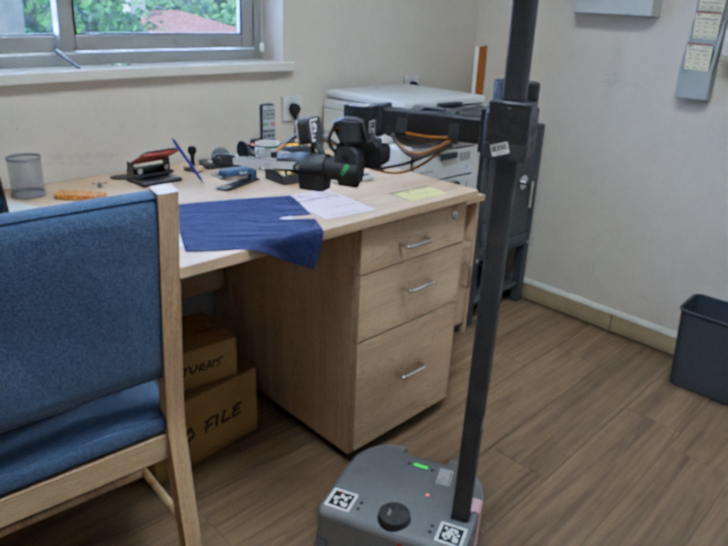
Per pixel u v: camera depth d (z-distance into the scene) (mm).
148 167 1691
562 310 2773
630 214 2454
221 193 1614
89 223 906
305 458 1803
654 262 2431
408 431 1943
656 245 2409
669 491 1728
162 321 1066
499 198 1103
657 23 2202
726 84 2091
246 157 1210
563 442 1922
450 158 2132
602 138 2460
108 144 1749
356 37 2272
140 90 1766
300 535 1533
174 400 1155
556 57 2512
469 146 2225
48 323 929
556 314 2765
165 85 1815
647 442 1935
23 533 1481
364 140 1148
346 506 1413
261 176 1793
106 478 1124
